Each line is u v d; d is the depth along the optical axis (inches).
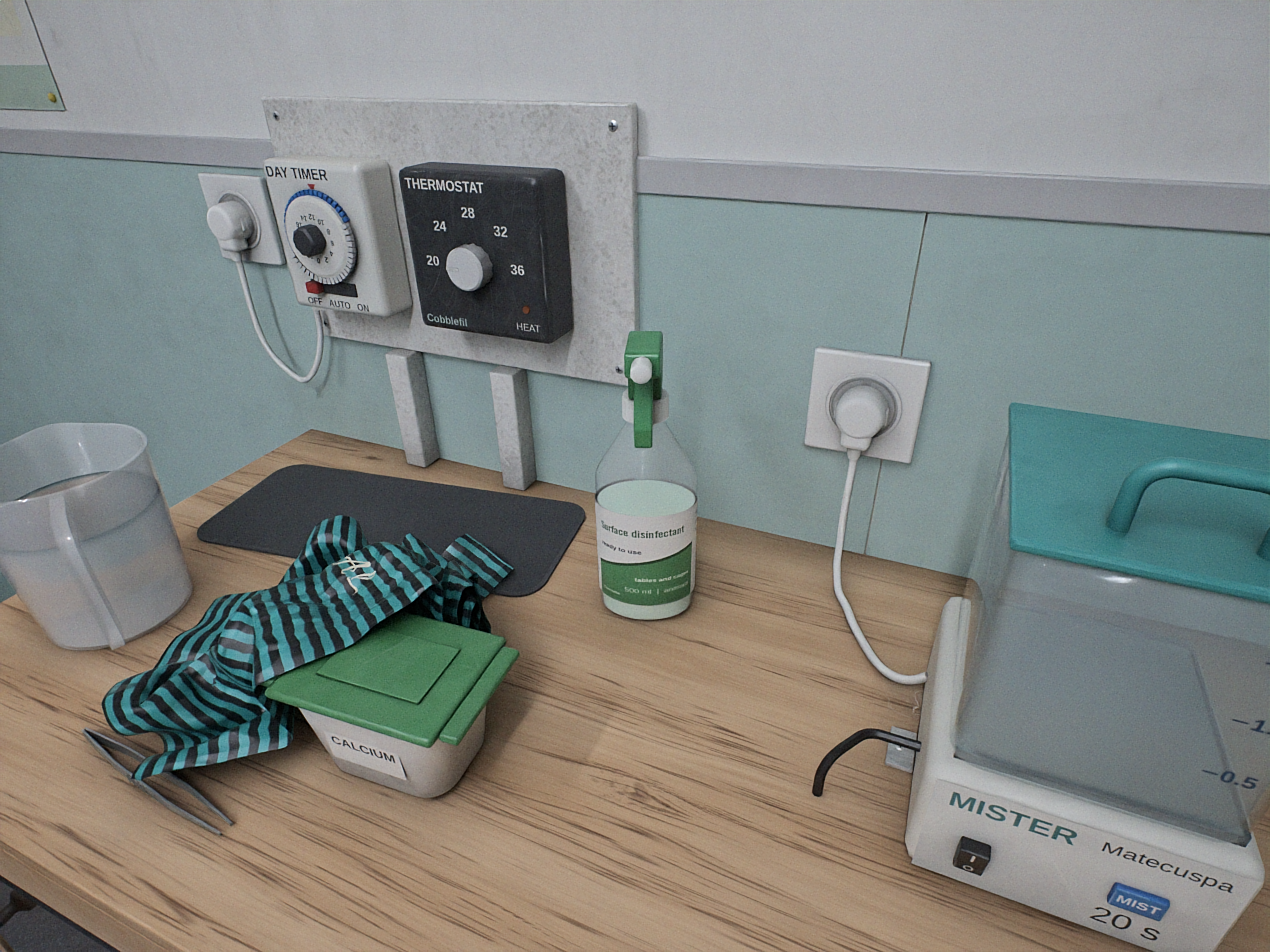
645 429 18.25
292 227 24.95
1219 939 13.01
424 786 16.30
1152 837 12.78
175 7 25.62
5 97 31.20
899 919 14.43
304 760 17.81
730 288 22.15
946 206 18.68
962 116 17.88
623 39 20.18
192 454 38.26
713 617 22.08
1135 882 13.16
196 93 27.06
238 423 35.37
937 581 23.42
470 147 22.97
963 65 17.39
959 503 22.47
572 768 17.53
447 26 22.01
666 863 15.47
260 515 27.02
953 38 17.22
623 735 18.35
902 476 22.81
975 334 19.97
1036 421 14.66
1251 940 14.01
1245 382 17.98
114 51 27.68
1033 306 19.07
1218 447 13.65
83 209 32.46
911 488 22.88
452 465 30.27
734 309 22.42
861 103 18.61
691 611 22.32
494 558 23.62
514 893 14.96
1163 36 15.74
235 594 22.96
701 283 22.45
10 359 41.11
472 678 16.05
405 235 25.59
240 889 15.09
